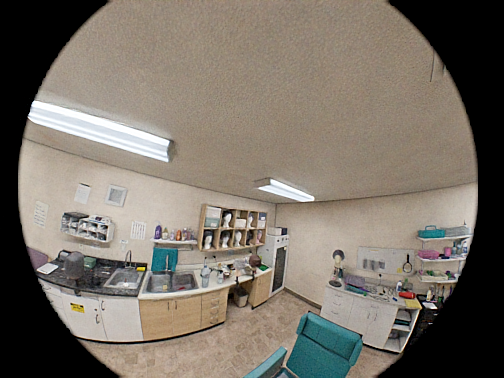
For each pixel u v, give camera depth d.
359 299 0.741
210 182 1.415
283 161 0.667
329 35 0.097
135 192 1.194
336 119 0.298
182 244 1.484
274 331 0.963
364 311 0.617
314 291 1.534
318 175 0.804
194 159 0.758
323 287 1.444
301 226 2.272
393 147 0.309
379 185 0.789
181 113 0.348
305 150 0.517
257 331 0.972
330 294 1.054
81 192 0.687
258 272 1.678
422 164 0.304
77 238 0.554
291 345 0.702
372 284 0.860
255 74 0.215
